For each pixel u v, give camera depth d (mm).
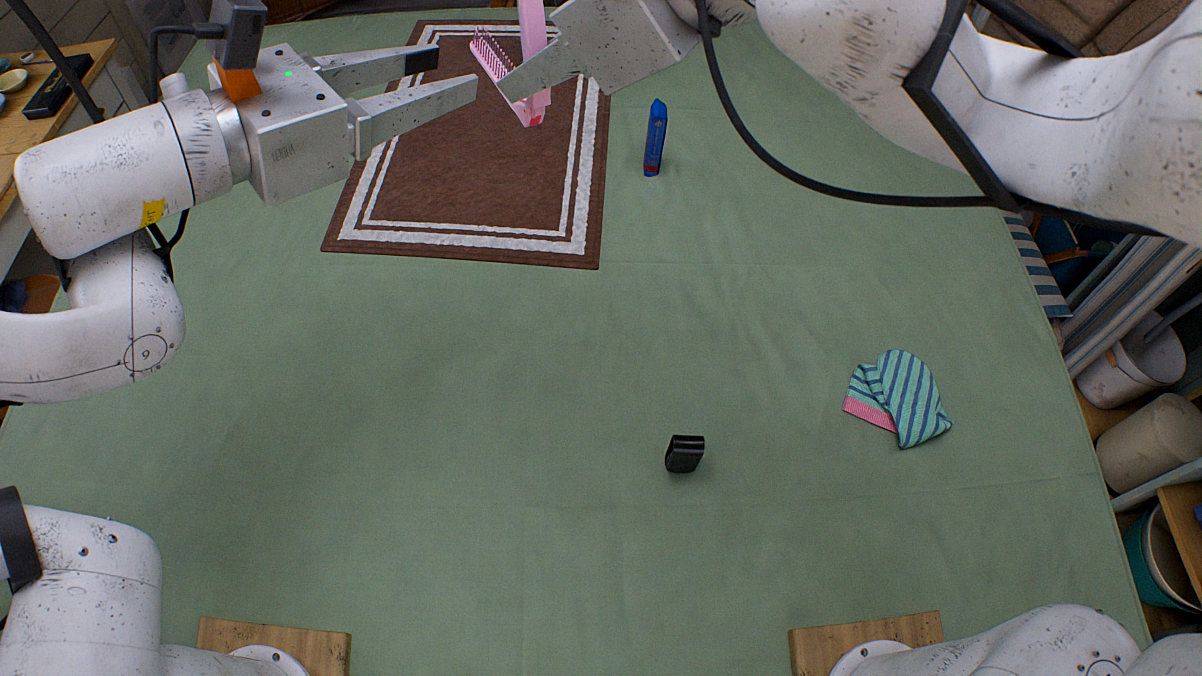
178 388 706
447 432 697
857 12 204
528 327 772
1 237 919
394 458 678
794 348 771
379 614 591
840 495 675
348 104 400
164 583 584
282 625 576
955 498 674
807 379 749
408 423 700
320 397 711
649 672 575
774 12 225
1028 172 241
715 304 800
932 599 613
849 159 958
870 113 270
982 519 660
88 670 268
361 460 675
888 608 609
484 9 1144
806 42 223
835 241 865
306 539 625
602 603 609
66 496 620
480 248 827
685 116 988
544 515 654
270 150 358
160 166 325
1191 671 210
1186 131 128
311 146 380
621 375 743
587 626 597
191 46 2276
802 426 717
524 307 786
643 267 825
